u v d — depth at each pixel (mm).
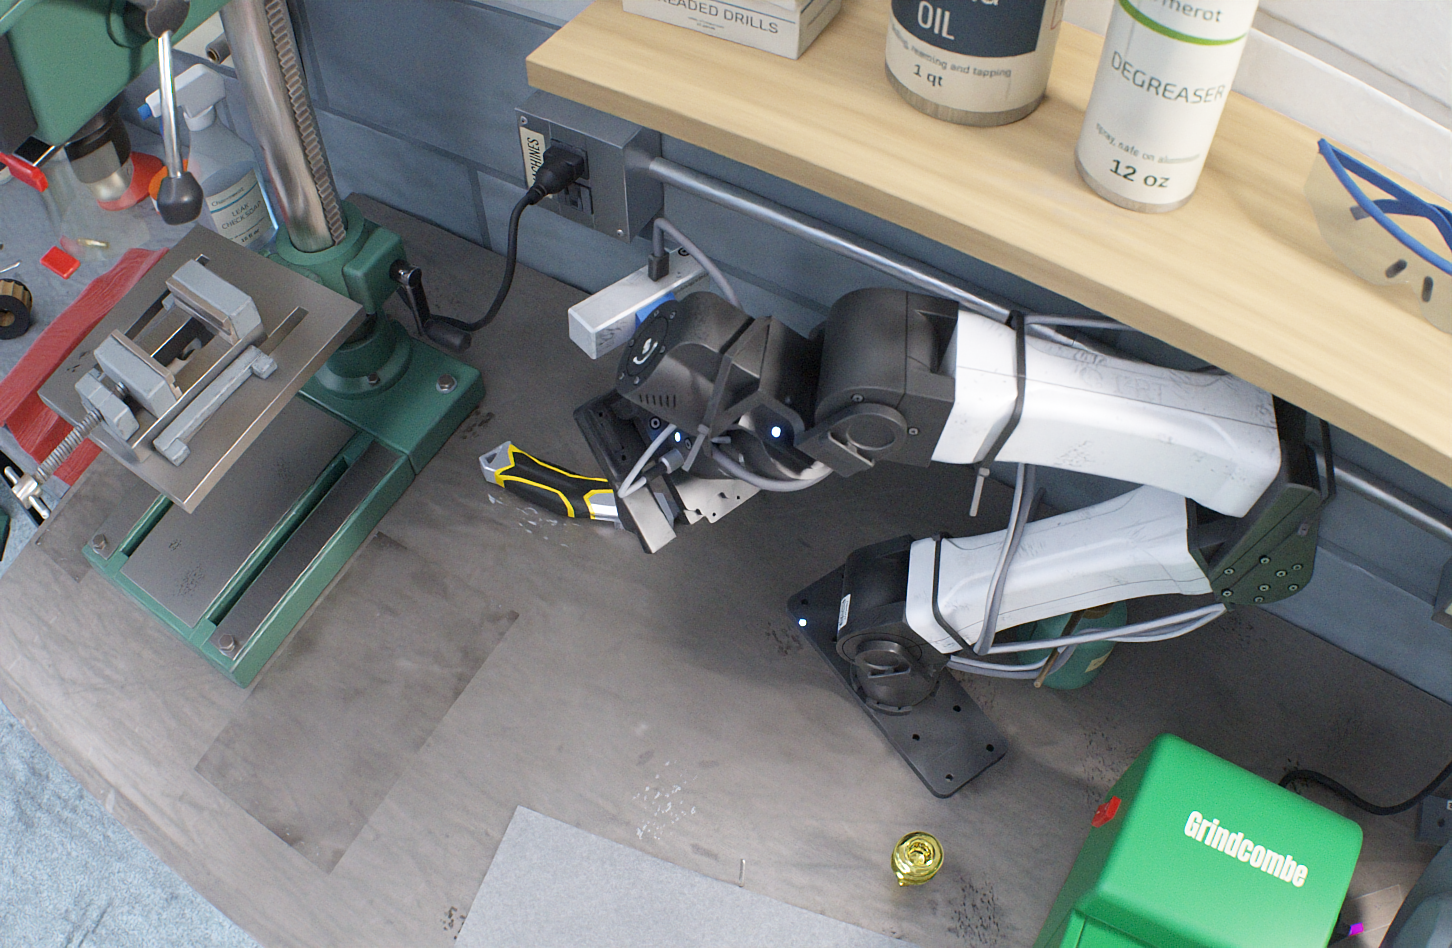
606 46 626
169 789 839
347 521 940
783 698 900
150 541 922
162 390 741
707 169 924
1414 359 514
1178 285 533
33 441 1081
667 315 614
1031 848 834
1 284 1118
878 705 877
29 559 949
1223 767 715
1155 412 583
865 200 575
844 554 971
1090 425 582
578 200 943
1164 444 585
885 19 644
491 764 865
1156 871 671
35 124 543
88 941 1569
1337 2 541
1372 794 847
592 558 965
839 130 587
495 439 1029
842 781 864
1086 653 852
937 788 850
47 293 1202
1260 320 523
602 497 974
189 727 870
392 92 1056
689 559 966
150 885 1641
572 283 1145
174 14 556
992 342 592
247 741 866
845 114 594
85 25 529
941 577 760
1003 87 568
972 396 572
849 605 797
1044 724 889
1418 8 510
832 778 865
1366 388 502
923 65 570
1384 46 543
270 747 865
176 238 1244
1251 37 593
